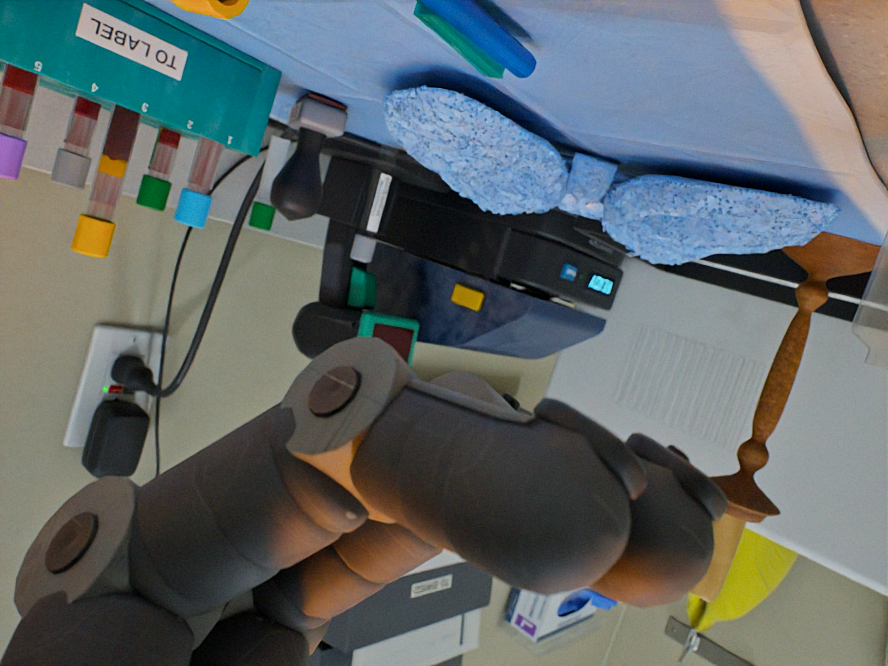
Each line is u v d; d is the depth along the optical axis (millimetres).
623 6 145
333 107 378
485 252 578
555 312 573
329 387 68
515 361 1120
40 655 61
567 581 51
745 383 596
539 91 235
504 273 563
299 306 762
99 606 65
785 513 565
